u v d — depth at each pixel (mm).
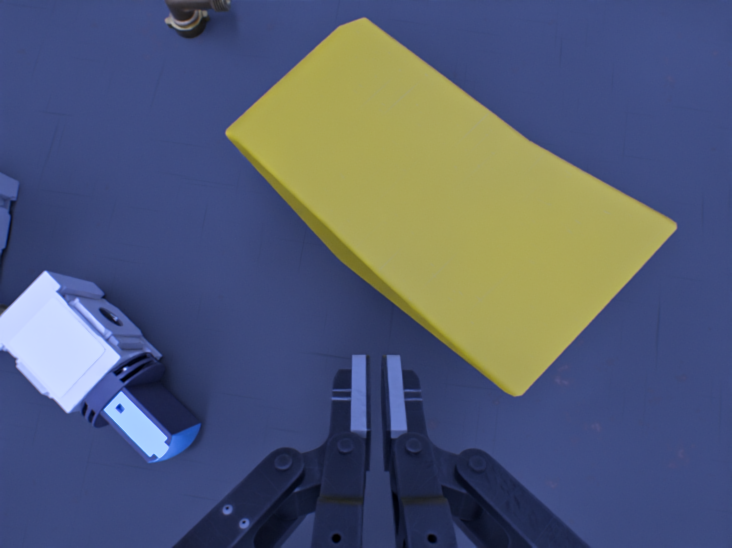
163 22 445
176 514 377
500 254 250
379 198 277
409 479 135
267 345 397
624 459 381
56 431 387
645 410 387
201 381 393
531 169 265
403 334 398
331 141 290
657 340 395
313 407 389
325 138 291
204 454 384
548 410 387
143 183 420
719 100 429
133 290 405
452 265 256
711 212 413
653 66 435
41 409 390
